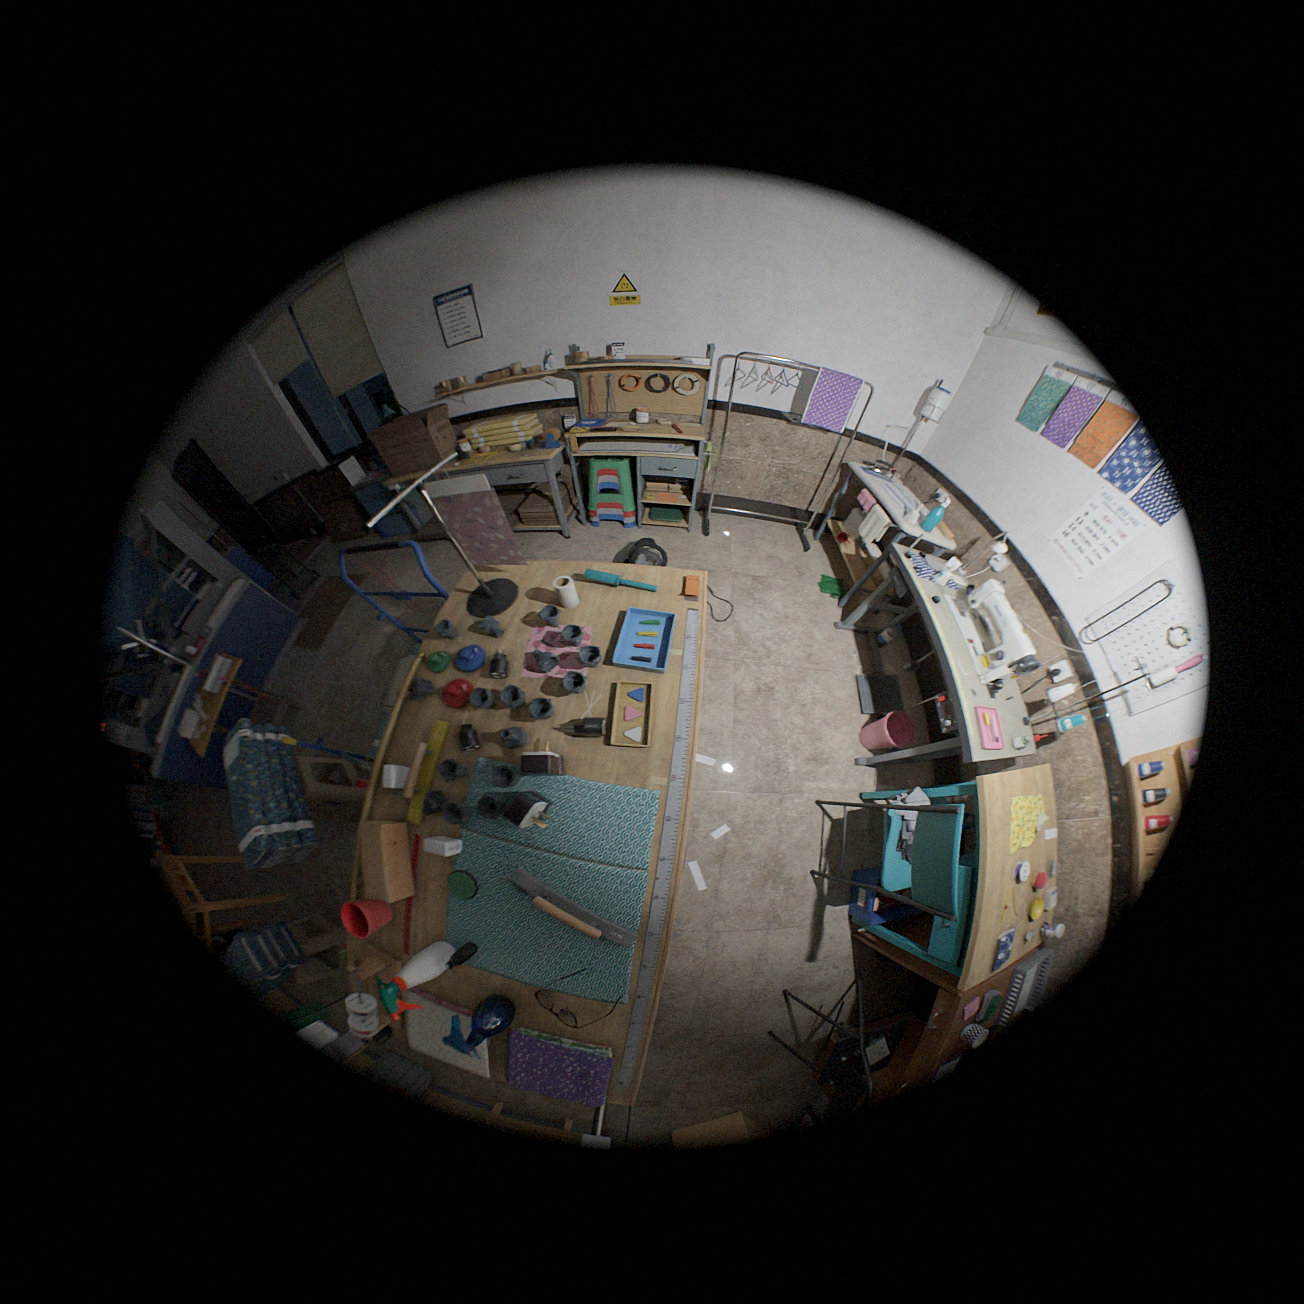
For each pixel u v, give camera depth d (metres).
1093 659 0.426
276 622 1.425
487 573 0.897
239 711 1.066
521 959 0.360
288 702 1.271
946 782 1.136
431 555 2.126
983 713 0.686
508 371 1.193
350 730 1.324
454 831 0.505
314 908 0.666
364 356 0.797
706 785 1.294
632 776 0.595
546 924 0.415
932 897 0.431
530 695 0.684
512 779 0.544
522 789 0.570
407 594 0.986
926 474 1.344
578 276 0.630
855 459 1.597
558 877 0.475
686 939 0.900
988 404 0.629
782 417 1.445
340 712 1.377
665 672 0.722
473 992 0.287
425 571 0.839
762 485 2.035
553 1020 0.271
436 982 0.282
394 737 0.605
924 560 1.098
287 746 0.780
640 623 0.790
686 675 0.717
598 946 0.395
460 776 0.535
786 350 0.997
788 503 2.147
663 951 0.393
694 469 1.664
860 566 1.739
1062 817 0.404
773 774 1.315
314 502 2.060
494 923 0.402
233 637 1.012
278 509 1.987
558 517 2.034
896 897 0.567
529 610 0.814
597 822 0.542
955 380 0.731
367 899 0.346
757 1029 0.562
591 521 2.250
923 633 1.551
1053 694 0.526
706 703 1.506
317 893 0.733
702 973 0.793
